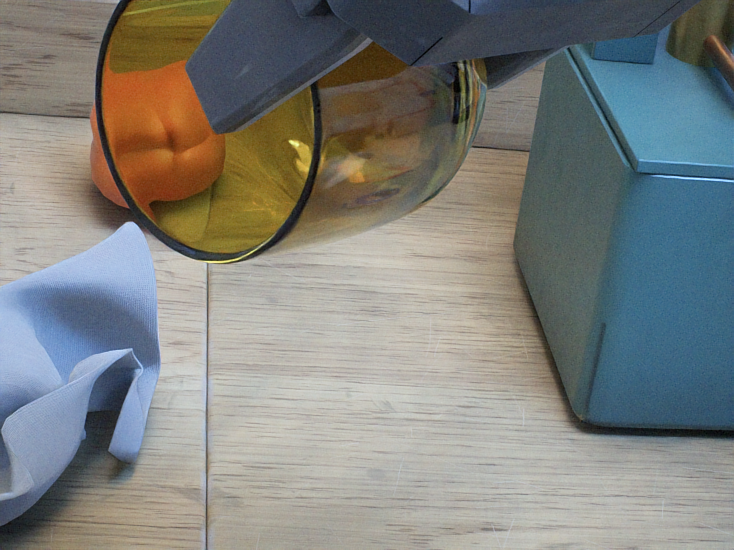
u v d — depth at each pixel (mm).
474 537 661
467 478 694
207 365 748
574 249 739
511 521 673
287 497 669
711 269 691
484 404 742
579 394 724
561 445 722
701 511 692
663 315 700
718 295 698
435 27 364
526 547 659
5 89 928
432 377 756
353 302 804
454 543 657
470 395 747
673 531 678
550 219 781
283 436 705
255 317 782
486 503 681
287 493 672
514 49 394
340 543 649
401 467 696
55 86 929
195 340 759
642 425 728
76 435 627
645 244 682
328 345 769
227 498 664
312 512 663
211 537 643
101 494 657
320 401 730
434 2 358
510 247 869
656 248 684
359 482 683
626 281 691
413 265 841
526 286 836
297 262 830
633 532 675
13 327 650
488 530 666
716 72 753
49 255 808
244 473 680
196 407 715
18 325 653
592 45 762
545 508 682
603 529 675
